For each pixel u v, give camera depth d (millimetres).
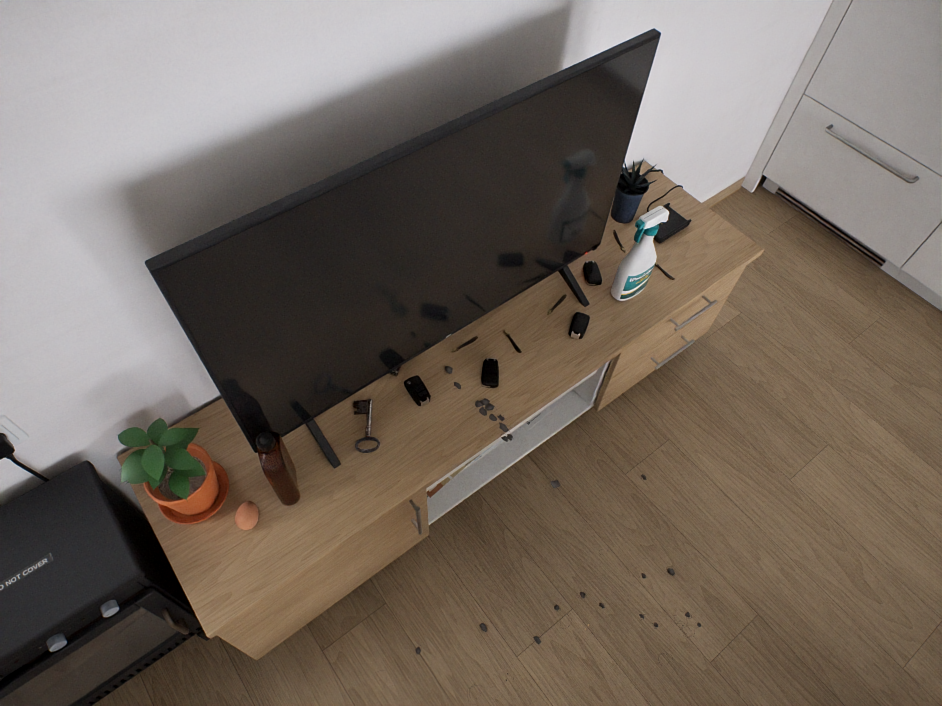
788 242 2435
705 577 1735
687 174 2204
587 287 1639
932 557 1781
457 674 1588
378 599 1682
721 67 1841
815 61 2119
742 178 2539
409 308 1284
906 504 1865
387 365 1386
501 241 1327
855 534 1811
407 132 1248
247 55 941
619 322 1580
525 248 1410
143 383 1270
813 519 1833
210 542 1256
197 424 1397
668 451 1939
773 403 2042
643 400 2035
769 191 2589
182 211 1054
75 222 953
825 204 2343
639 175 1711
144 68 864
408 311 1289
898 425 2009
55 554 1163
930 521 1838
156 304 1154
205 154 1009
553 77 1090
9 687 1140
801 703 1572
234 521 1280
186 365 1311
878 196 2173
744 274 2340
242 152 1048
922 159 2004
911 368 2130
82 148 886
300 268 1007
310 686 1565
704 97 1901
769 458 1935
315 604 1486
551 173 1268
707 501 1854
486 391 1461
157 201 1013
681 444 1953
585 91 1152
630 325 1576
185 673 1574
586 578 1725
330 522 1284
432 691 1566
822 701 1576
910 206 2105
